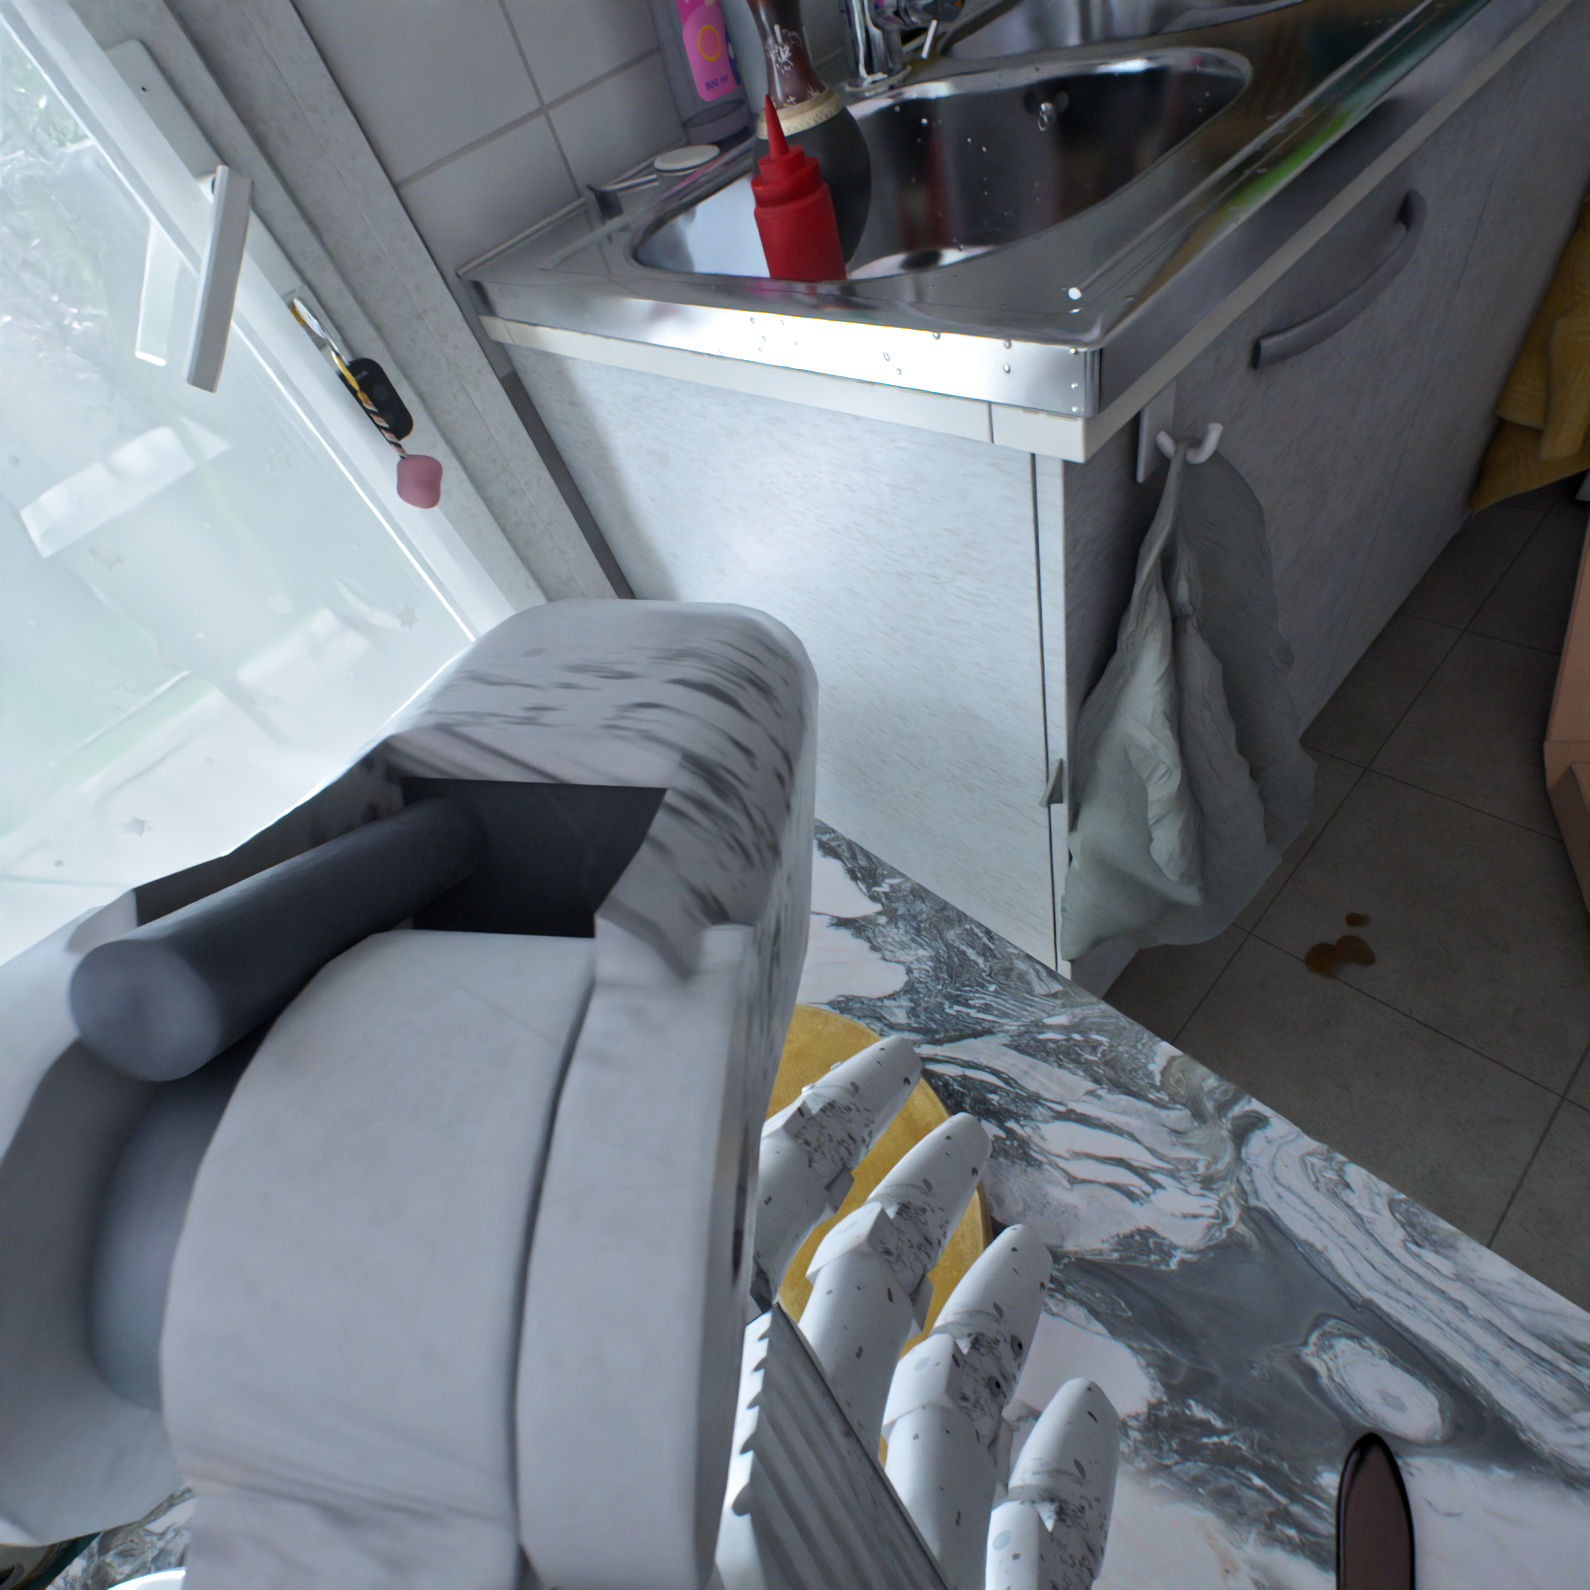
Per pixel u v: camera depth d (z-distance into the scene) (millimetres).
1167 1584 186
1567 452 988
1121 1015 268
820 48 806
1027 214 688
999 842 708
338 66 569
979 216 719
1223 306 388
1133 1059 258
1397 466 821
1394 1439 191
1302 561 733
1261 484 575
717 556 709
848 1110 130
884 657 625
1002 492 420
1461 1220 816
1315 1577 181
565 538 835
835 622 641
